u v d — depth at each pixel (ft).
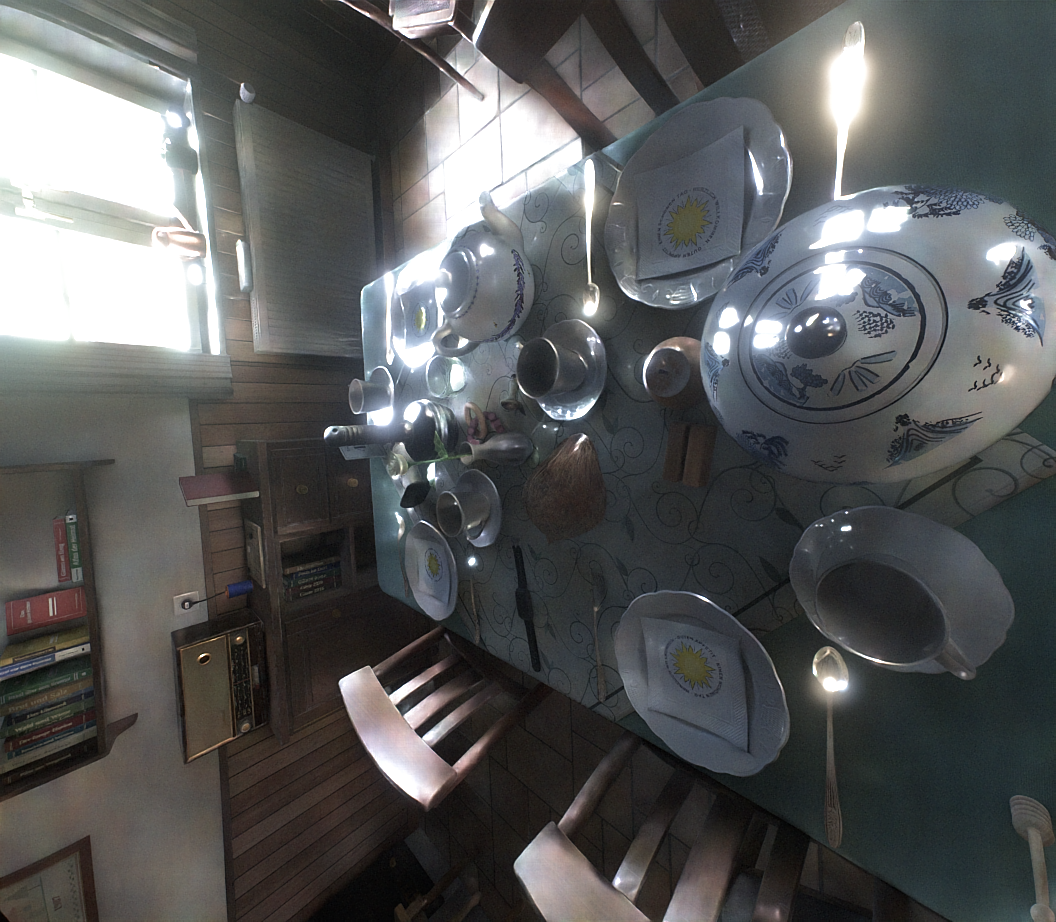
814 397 0.880
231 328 6.471
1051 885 1.094
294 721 5.999
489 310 1.949
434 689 8.085
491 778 7.003
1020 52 1.033
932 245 0.765
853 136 1.247
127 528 5.718
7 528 5.033
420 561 3.145
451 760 7.871
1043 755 1.089
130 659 5.780
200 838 6.393
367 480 6.712
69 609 5.120
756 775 1.576
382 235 7.724
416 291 2.912
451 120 6.454
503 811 6.834
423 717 3.101
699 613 1.630
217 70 6.328
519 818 6.553
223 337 6.311
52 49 5.591
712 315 1.089
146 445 5.829
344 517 6.453
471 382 2.600
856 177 1.248
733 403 1.034
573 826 2.033
